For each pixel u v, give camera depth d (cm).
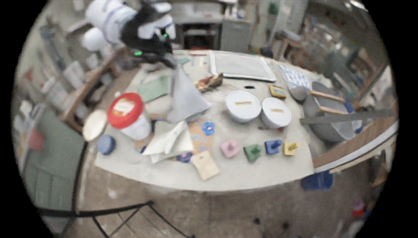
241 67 53.2
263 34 163.7
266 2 113.6
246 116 31.8
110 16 13.2
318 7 152.6
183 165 28.1
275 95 42.8
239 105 34.1
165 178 25.7
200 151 30.2
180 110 30.7
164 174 26.3
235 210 74.3
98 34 21.8
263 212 70.3
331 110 24.0
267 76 50.3
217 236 59.5
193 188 24.7
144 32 18.0
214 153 30.2
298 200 70.6
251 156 27.8
